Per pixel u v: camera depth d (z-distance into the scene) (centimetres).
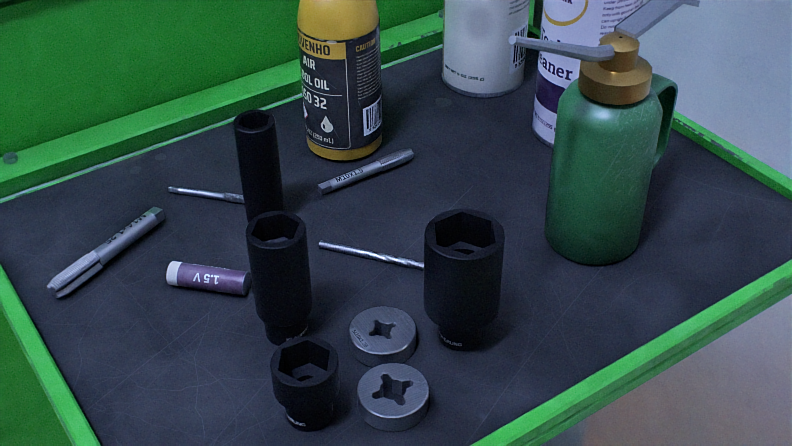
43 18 66.3
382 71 79.5
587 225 58.7
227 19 74.6
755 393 102.5
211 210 65.5
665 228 63.5
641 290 59.0
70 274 58.7
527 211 65.0
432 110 74.8
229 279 58.1
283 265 51.3
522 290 59.1
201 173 68.8
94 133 71.8
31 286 59.8
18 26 65.6
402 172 68.6
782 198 65.9
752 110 89.0
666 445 119.3
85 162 70.5
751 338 100.0
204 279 58.4
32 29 66.3
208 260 61.5
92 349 55.6
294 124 73.5
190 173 68.8
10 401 81.9
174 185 67.7
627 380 53.4
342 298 58.7
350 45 63.6
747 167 68.0
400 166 69.2
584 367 54.2
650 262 60.9
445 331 54.7
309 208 65.5
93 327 57.0
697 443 114.0
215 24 74.2
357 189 67.1
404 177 68.1
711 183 67.3
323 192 66.2
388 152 70.5
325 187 66.1
